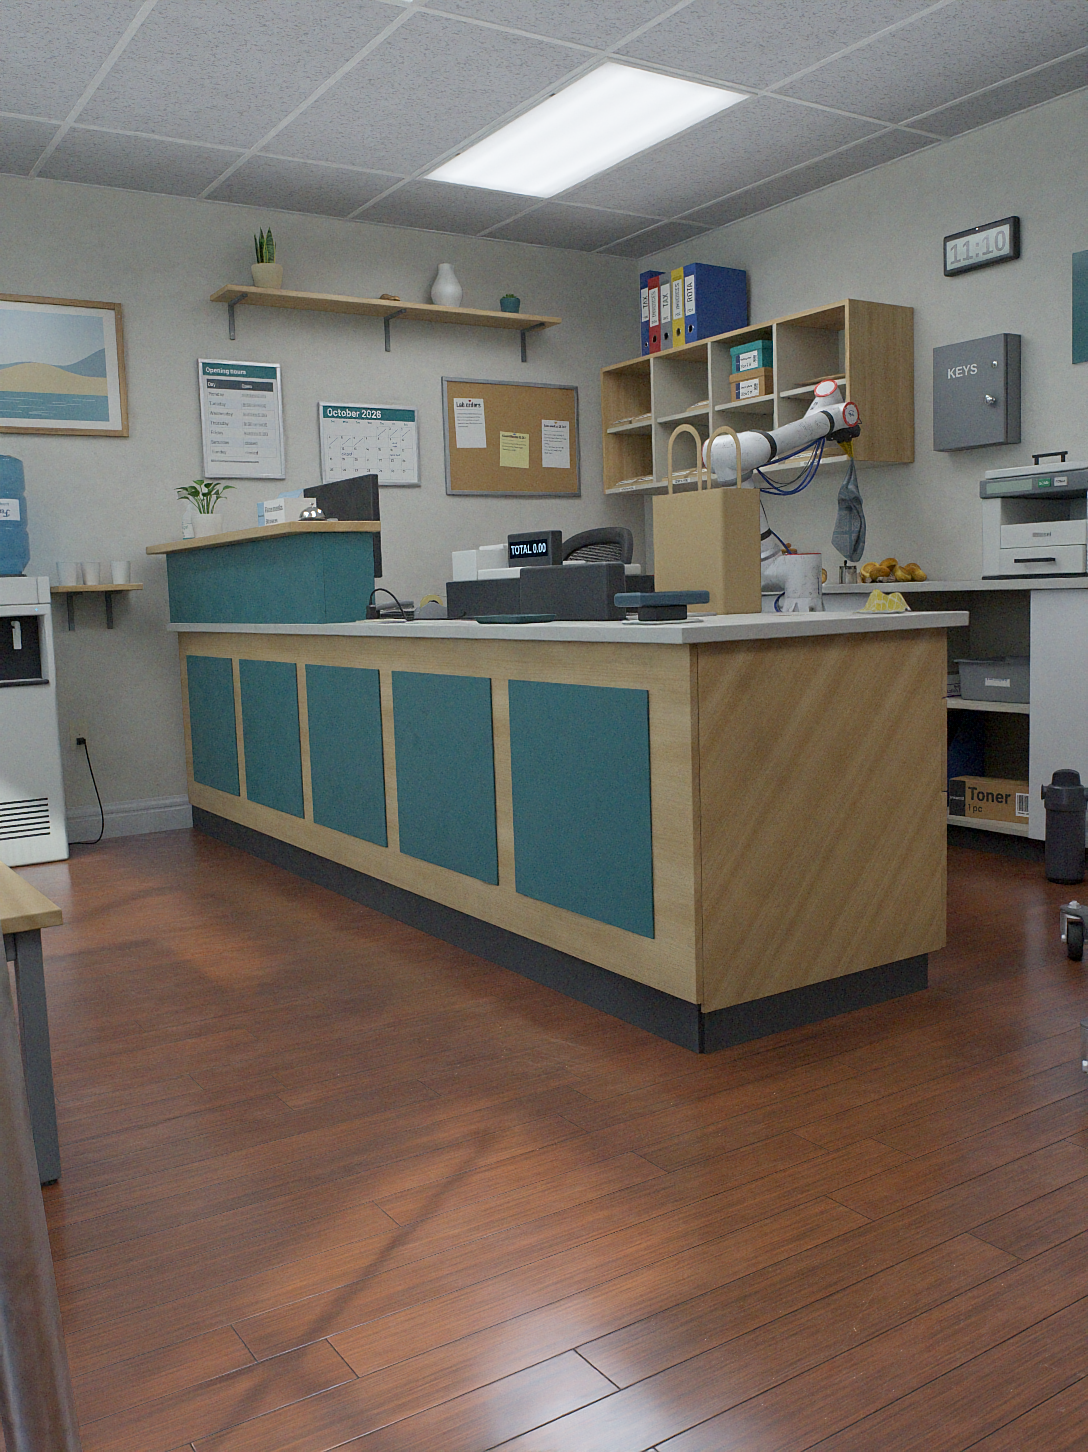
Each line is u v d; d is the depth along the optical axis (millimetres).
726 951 2364
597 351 5821
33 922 1833
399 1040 2486
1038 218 4129
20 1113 417
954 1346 1424
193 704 4706
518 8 3292
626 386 5731
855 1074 2233
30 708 4255
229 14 3262
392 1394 1375
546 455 5697
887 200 4647
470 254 5429
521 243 5536
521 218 5177
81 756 4706
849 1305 1515
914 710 2596
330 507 4149
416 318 5279
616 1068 2302
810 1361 1408
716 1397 1351
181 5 3200
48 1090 1888
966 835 4065
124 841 4683
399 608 3853
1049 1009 2528
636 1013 2516
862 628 2453
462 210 5041
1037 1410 1306
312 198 4817
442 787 3089
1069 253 4047
